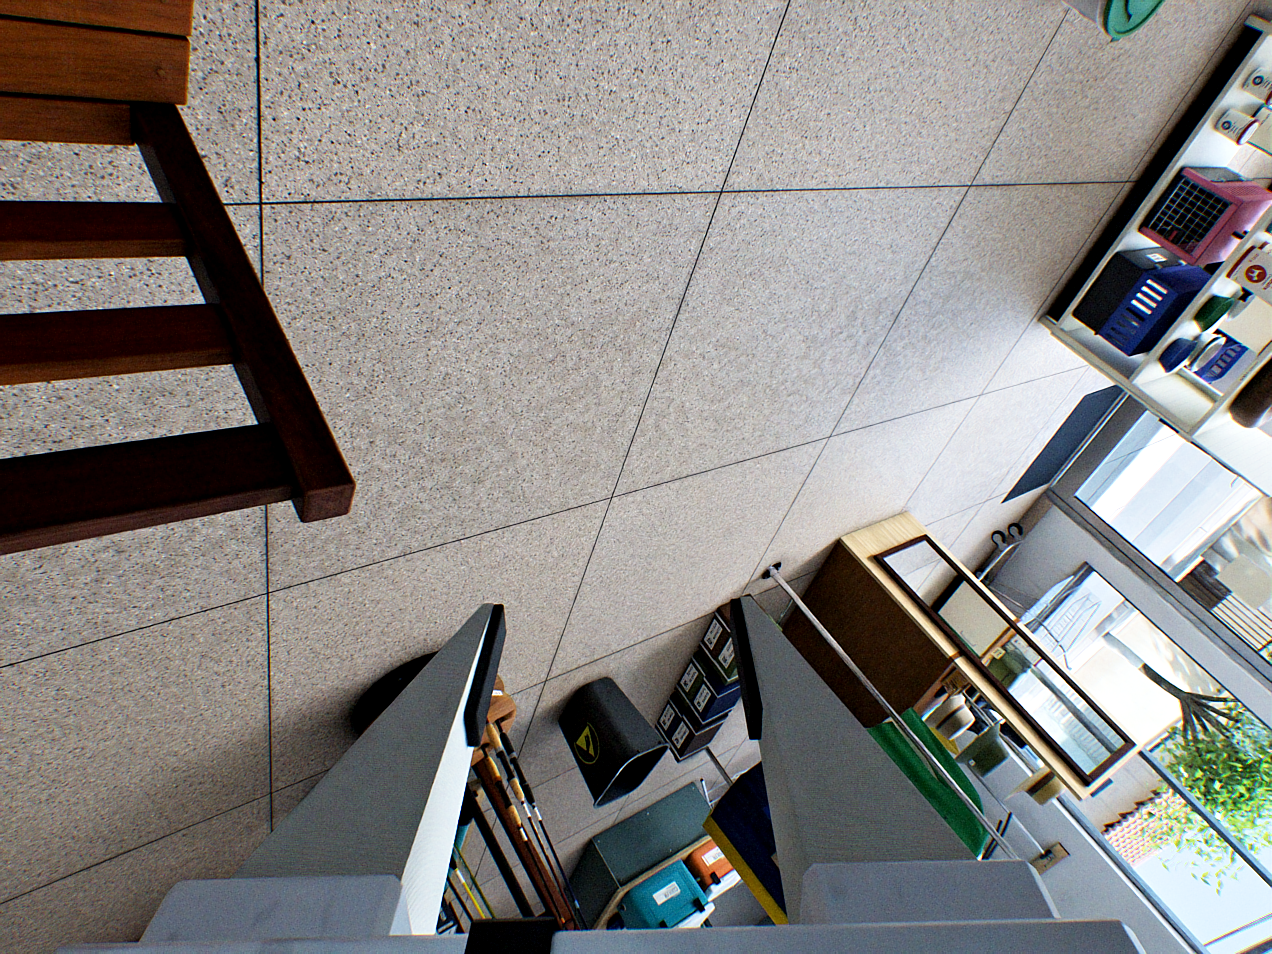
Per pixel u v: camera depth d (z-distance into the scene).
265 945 0.076
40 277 1.252
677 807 5.460
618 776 3.554
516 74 1.452
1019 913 0.091
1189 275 3.275
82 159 1.178
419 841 0.108
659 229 1.902
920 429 3.602
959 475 4.332
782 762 0.118
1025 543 5.754
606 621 3.162
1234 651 4.875
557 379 2.060
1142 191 3.131
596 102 1.580
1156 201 3.118
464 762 0.135
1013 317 3.341
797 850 0.107
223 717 2.243
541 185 1.640
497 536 2.378
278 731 2.436
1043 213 2.881
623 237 1.857
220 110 1.233
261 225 1.384
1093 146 2.756
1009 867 0.096
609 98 1.590
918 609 3.751
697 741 4.154
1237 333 4.138
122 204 0.694
